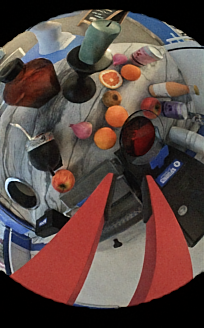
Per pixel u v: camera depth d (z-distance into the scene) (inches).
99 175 13.69
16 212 12.38
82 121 10.49
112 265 7.58
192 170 7.36
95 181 13.91
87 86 8.17
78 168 12.64
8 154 8.76
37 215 14.02
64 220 14.19
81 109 9.89
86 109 10.04
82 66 2.86
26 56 5.27
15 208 11.99
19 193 13.80
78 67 2.85
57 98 8.56
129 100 10.81
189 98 12.12
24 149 9.48
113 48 6.61
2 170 8.99
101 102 10.13
